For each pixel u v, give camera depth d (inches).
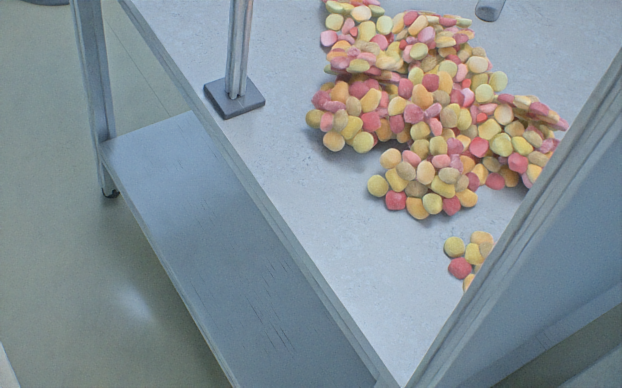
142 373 65.01
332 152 37.04
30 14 88.67
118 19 90.17
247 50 35.36
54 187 74.96
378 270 33.40
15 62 83.95
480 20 44.57
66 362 64.68
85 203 74.35
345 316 32.47
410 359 31.08
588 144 16.75
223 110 37.07
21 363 64.10
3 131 78.15
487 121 37.36
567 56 43.71
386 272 33.39
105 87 62.60
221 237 63.40
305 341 58.85
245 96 37.81
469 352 26.27
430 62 39.61
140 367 65.30
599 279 30.39
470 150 37.33
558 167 17.95
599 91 15.92
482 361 29.53
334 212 34.93
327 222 34.55
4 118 79.16
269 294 60.85
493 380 59.07
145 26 41.22
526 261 20.33
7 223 71.85
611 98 15.95
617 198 20.72
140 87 84.28
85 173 76.45
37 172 75.73
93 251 71.34
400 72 40.67
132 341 66.60
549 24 45.22
